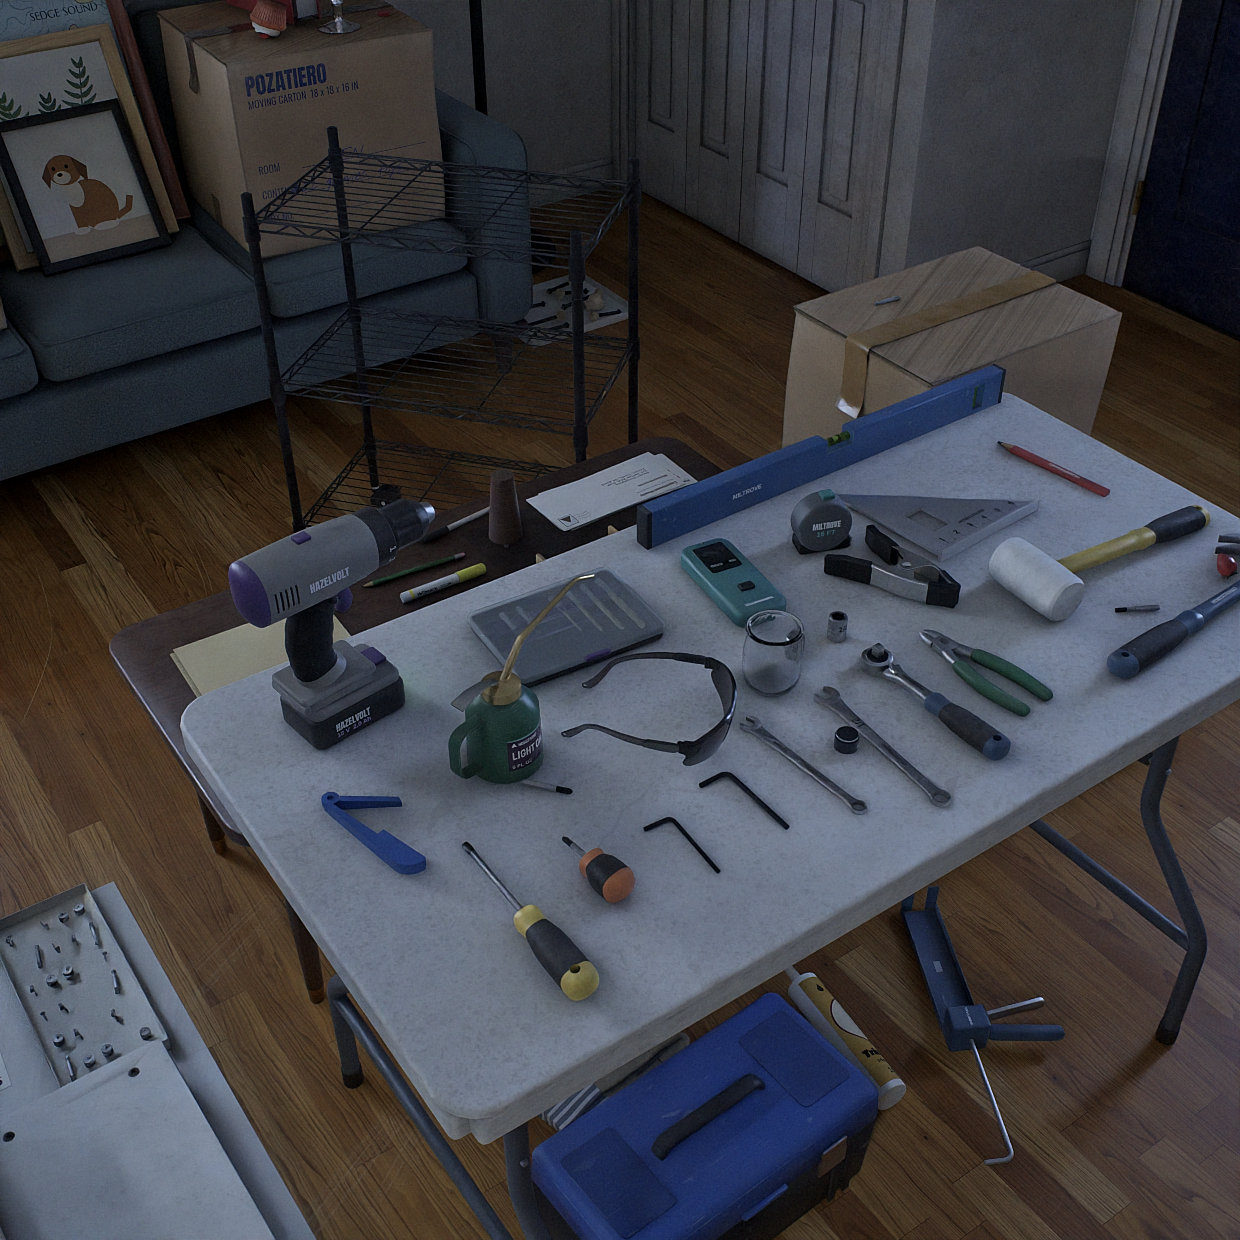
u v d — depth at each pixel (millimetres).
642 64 4329
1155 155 3807
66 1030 2095
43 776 2516
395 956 1274
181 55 3146
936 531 1774
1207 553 1754
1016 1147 1953
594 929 1298
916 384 2092
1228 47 3531
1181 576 1717
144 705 2012
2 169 3078
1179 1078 2037
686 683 1564
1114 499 1847
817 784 1443
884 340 2165
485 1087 1170
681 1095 1811
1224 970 2186
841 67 3656
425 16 3987
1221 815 2442
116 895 2300
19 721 2628
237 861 2362
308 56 2985
